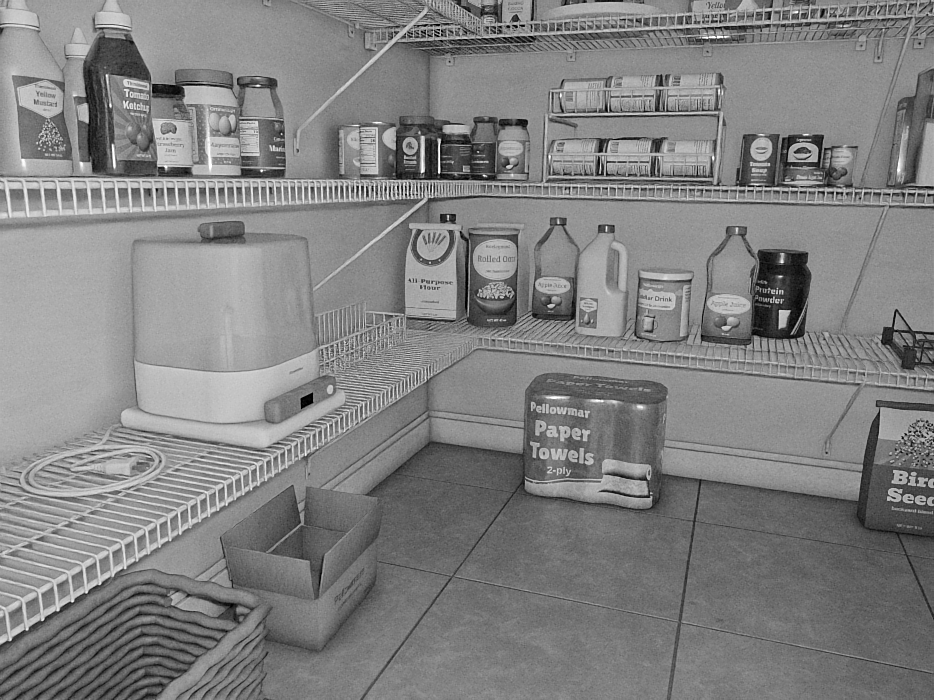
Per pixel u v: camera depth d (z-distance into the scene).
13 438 0.973
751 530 1.786
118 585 1.098
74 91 0.929
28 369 0.984
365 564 1.458
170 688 0.873
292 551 1.514
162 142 1.048
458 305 1.957
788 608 1.457
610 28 1.556
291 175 1.515
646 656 1.303
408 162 1.818
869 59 1.751
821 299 1.892
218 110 1.132
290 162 1.507
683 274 1.716
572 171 1.671
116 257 1.107
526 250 2.047
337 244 1.714
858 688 1.229
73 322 1.045
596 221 2.042
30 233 0.969
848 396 1.918
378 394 1.308
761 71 1.832
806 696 1.208
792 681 1.243
